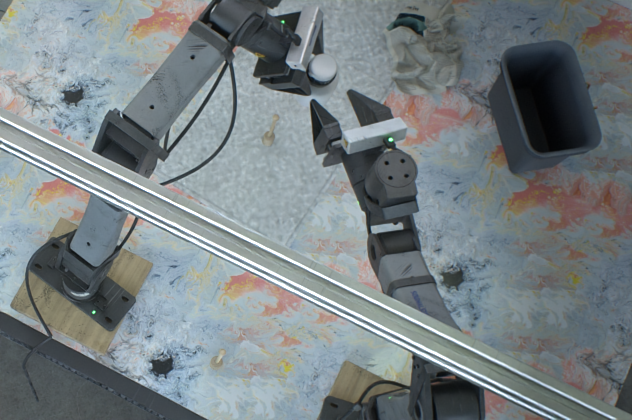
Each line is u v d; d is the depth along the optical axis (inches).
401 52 76.20
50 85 76.79
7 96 76.56
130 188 38.15
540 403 35.44
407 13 77.65
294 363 70.53
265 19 59.72
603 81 76.46
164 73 56.26
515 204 73.72
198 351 70.84
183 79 56.07
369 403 63.58
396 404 59.10
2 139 38.50
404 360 70.52
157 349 70.91
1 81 76.93
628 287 71.87
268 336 71.10
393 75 75.97
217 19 56.26
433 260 72.57
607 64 76.86
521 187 74.09
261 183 74.19
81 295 69.55
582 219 73.35
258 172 74.44
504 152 74.56
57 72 77.10
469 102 76.07
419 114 75.82
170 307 71.76
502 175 74.37
